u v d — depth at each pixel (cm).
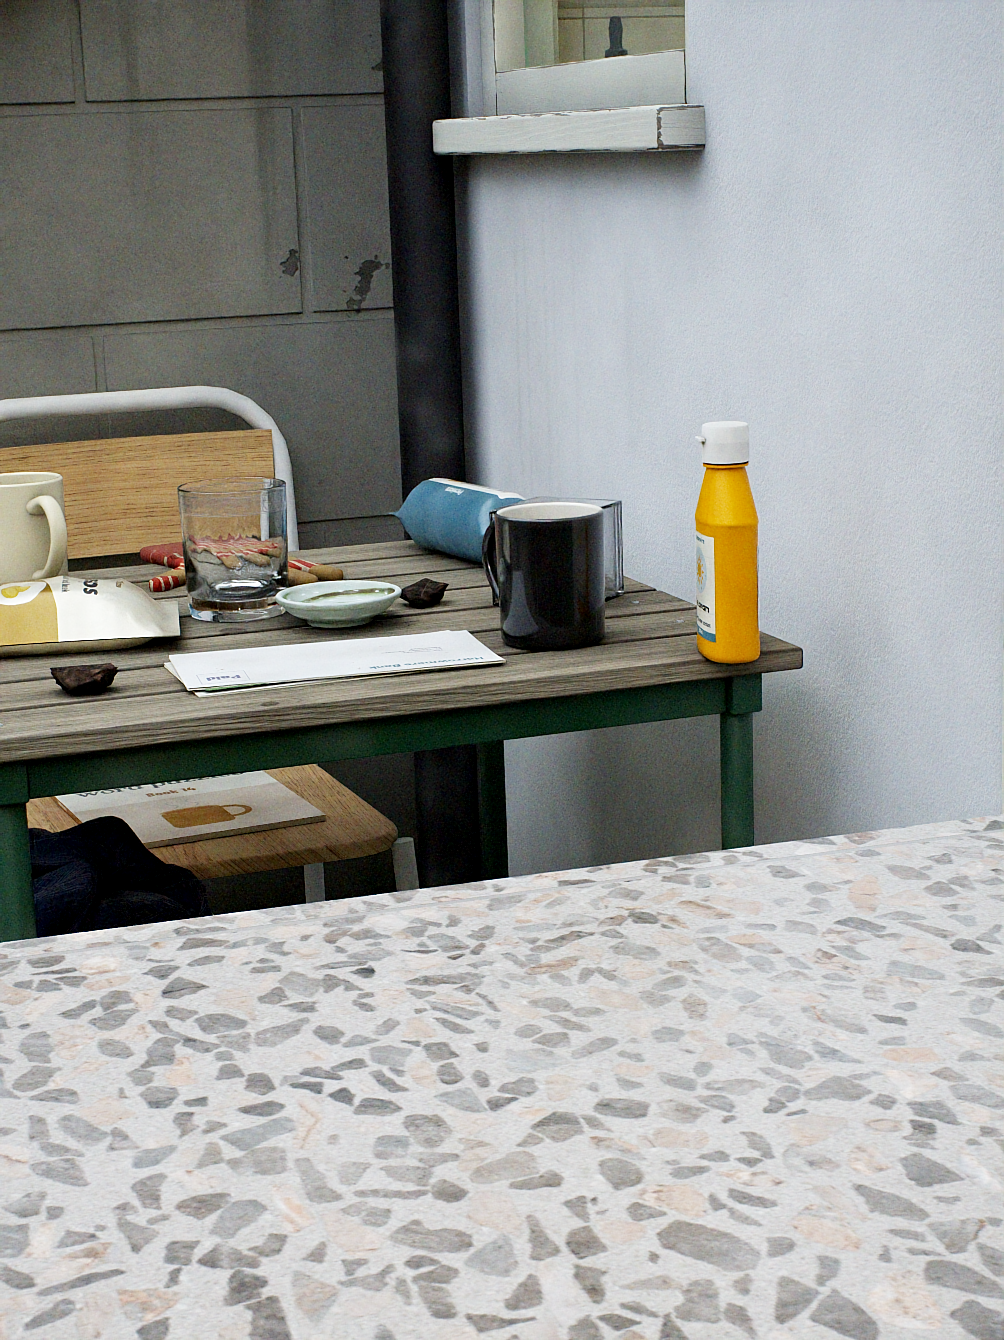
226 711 154.2
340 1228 47.1
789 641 179.5
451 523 203.7
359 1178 49.3
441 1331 42.9
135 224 244.0
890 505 161.4
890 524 161.7
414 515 209.4
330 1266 45.5
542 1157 50.0
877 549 164.0
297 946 63.8
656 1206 47.6
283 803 227.6
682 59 191.1
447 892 68.0
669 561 201.1
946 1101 52.2
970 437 150.1
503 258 234.8
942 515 154.6
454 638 172.0
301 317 251.9
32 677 166.3
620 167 202.4
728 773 169.6
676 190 191.3
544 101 223.1
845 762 172.4
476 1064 55.2
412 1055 55.9
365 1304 44.0
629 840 217.6
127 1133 52.0
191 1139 51.6
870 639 166.4
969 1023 56.6
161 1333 43.2
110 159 241.9
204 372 249.4
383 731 159.3
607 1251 45.7
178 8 241.1
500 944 63.4
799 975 60.3
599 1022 57.6
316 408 254.1
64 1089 54.6
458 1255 45.8
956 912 64.6
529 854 246.9
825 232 166.5
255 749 156.5
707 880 68.2
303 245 250.4
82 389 245.8
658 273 196.7
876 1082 53.3
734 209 180.9
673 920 64.8
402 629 178.2
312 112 247.6
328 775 239.6
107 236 243.4
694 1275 44.6
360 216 251.4
